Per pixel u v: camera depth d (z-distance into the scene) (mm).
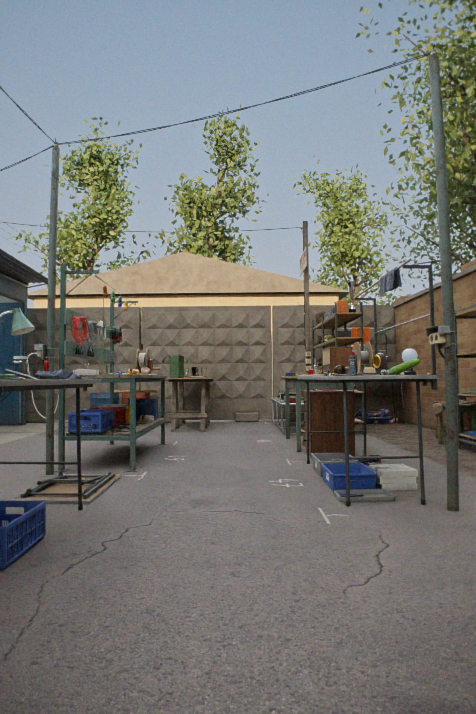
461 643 1216
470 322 5304
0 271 6975
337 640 1256
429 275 2774
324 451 4111
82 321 3971
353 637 1269
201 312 7977
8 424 7364
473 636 1248
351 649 1210
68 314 3814
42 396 7878
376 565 1776
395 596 1510
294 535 2143
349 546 1987
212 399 7899
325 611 1423
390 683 1061
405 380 2700
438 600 1470
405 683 1059
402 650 1197
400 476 2974
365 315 7961
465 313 4502
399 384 7724
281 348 7934
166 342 7940
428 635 1265
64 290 3783
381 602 1472
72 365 7924
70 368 7913
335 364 4643
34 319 7971
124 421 4527
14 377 1930
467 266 5356
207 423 7286
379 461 3686
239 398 7898
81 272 3799
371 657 1170
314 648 1220
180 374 6595
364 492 2880
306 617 1388
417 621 1344
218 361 7922
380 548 1958
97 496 2858
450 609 1407
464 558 1813
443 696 1005
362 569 1739
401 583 1607
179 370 6509
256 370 7903
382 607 1438
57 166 3650
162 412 5238
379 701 999
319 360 7917
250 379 7912
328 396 4138
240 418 7838
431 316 2758
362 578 1660
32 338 7951
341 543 2026
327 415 4129
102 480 3185
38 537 2045
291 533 2172
